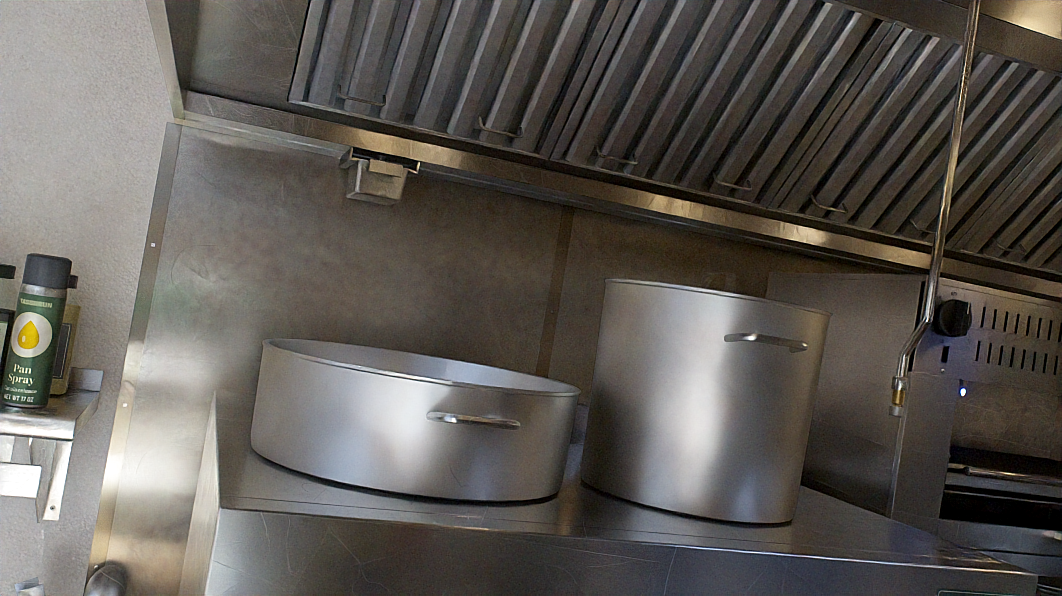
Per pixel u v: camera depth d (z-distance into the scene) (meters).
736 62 1.701
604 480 1.203
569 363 2.007
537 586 0.929
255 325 1.791
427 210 1.896
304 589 0.854
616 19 1.606
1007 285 2.181
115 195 1.707
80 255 1.691
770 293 1.998
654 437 1.159
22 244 1.660
